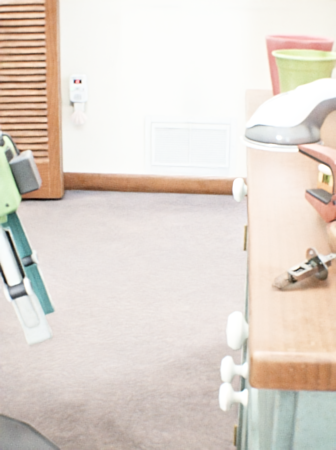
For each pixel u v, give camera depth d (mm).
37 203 3488
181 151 3588
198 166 3595
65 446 1744
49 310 859
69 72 3523
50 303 858
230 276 2704
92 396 1954
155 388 1995
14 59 3306
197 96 3502
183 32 3417
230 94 3485
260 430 652
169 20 3405
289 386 438
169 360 2137
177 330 2311
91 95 3548
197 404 1922
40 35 3279
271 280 534
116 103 3548
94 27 3447
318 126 910
